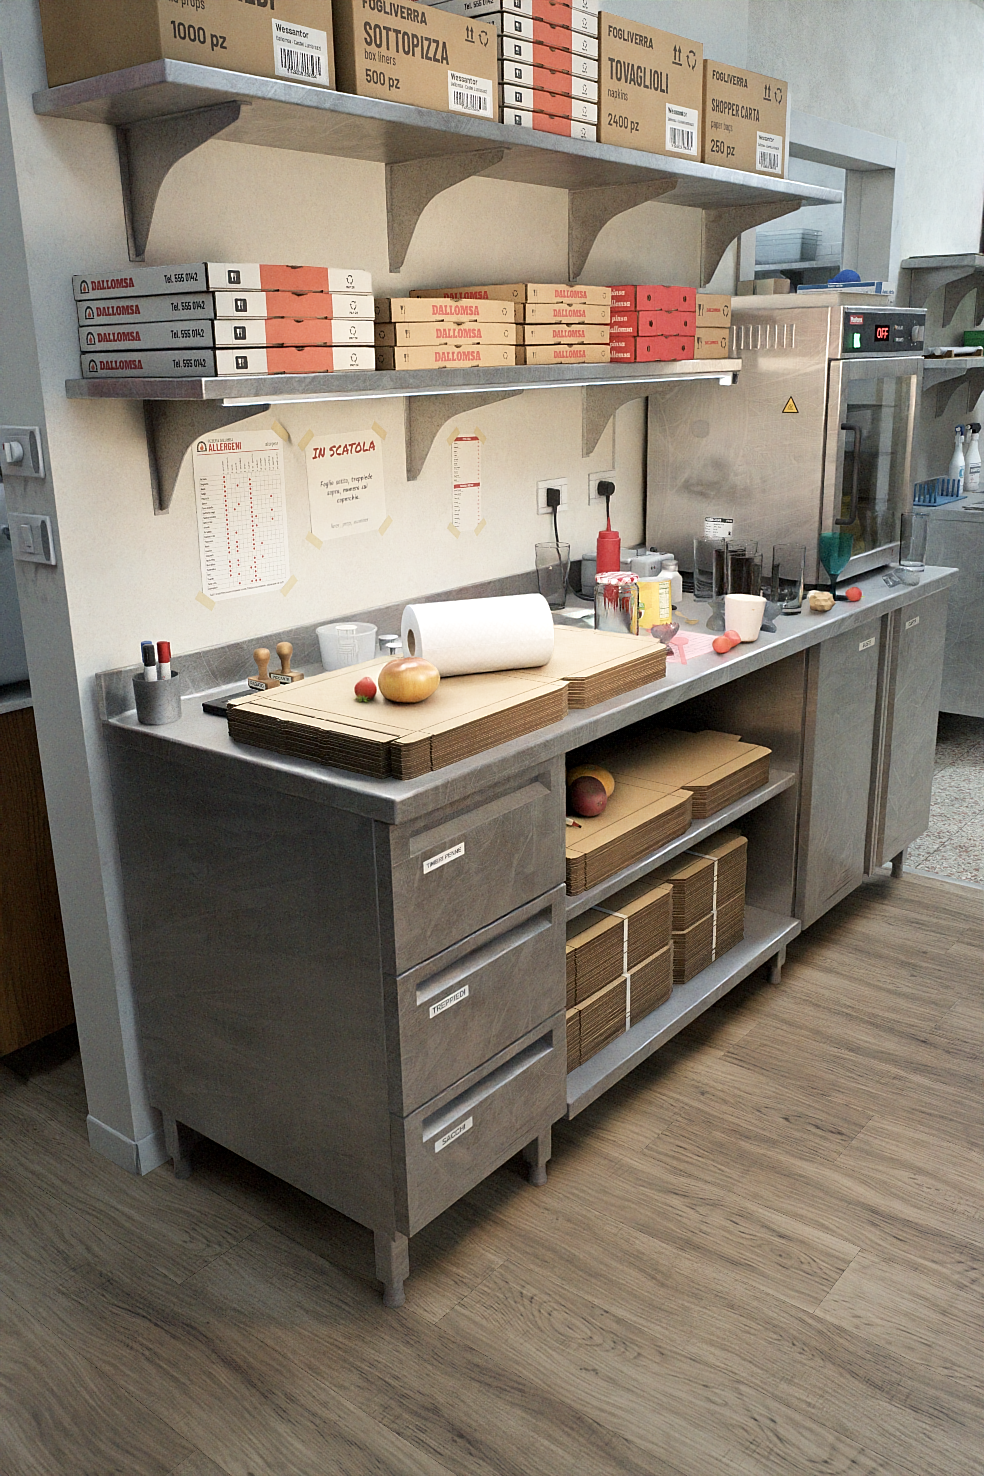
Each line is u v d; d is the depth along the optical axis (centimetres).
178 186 206.1
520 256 277.1
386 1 195.0
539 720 198.2
